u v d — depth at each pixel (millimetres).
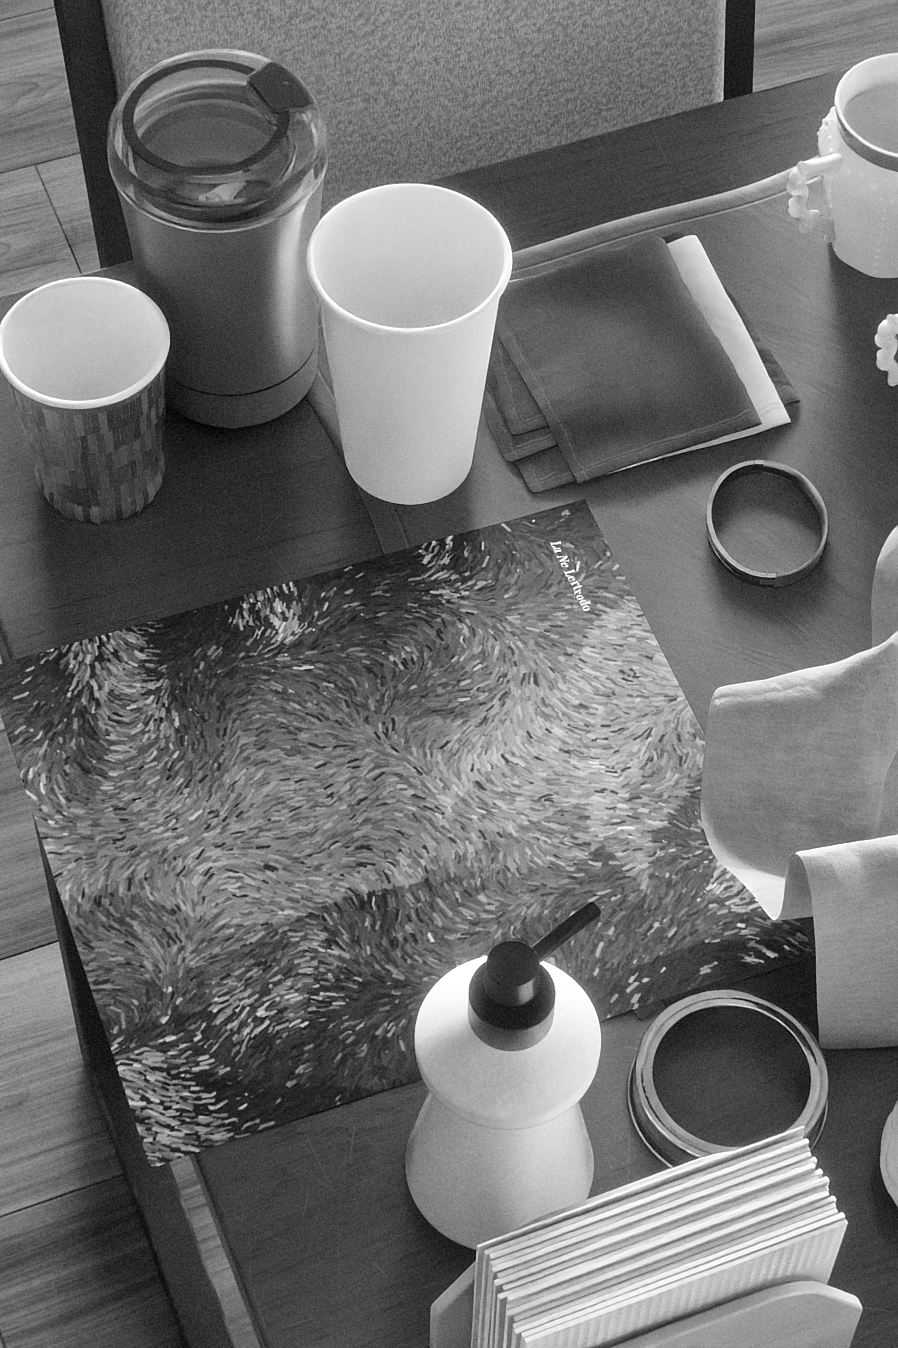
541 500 1297
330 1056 1127
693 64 1584
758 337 1351
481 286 1244
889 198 1323
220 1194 1091
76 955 1794
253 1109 1112
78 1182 1903
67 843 1184
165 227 1199
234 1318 1848
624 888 1174
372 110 1517
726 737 1174
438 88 1525
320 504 1294
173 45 1440
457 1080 982
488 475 1305
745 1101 1119
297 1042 1130
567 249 1390
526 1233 952
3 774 2095
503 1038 968
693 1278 942
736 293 1375
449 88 1528
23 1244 1876
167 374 1297
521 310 1350
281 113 1202
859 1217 1090
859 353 1354
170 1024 1134
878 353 1284
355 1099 1116
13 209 2439
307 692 1231
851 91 1344
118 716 1222
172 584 1265
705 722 1225
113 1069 1918
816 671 1173
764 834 1176
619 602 1262
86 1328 1842
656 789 1204
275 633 1249
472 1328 1005
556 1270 943
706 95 1603
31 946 2010
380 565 1272
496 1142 1015
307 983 1146
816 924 1085
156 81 1213
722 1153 999
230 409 1301
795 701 1166
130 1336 1840
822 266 1387
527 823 1192
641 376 1325
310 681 1234
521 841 1187
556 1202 1054
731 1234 952
